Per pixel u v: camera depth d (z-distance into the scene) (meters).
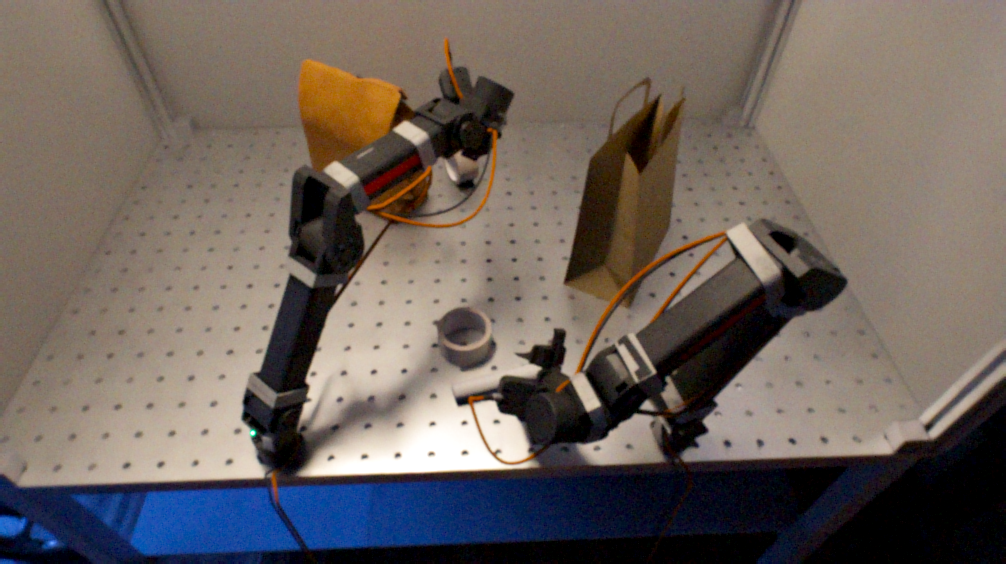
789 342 1.081
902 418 0.979
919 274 0.983
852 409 0.989
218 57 1.390
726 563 1.500
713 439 0.952
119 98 1.326
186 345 1.071
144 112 1.425
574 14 1.350
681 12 1.357
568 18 1.356
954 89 0.902
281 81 1.440
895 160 1.032
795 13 1.328
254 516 1.340
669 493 1.378
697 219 1.301
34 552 1.456
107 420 0.971
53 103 1.116
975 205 0.870
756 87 1.459
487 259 1.220
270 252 1.229
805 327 1.104
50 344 1.072
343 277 0.815
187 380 1.022
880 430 0.964
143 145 1.417
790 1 1.317
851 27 1.141
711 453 0.936
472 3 1.323
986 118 0.847
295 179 0.752
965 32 0.879
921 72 0.967
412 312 1.124
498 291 1.160
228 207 1.322
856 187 1.139
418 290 1.161
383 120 1.128
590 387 0.734
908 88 0.996
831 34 1.204
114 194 1.297
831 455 0.935
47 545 1.459
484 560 1.502
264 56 1.392
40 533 1.543
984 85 0.849
